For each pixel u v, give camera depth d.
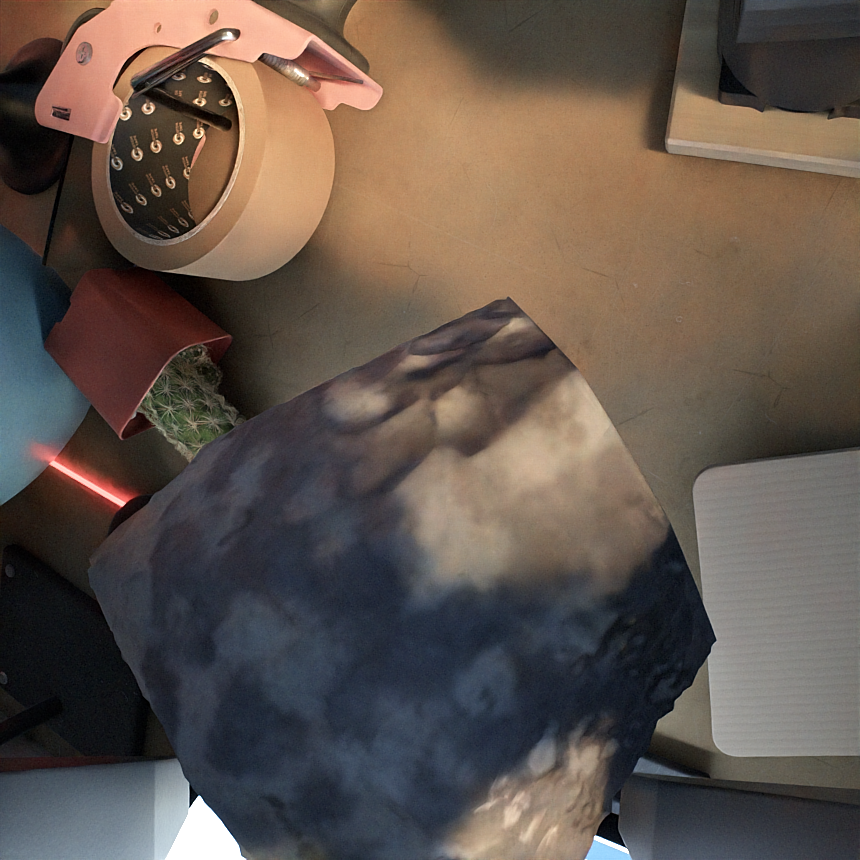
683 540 0.236
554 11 0.232
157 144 0.275
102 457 0.348
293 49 0.208
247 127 0.226
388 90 0.262
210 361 0.300
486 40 0.244
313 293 0.285
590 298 0.240
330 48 0.218
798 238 0.210
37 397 0.267
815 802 0.056
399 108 0.261
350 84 0.263
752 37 0.115
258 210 0.237
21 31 0.348
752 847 0.063
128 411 0.261
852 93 0.172
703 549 0.214
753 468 0.205
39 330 0.265
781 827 0.060
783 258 0.212
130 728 0.348
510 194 0.247
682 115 0.208
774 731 0.209
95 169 0.259
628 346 0.237
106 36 0.242
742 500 0.207
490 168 0.249
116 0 0.238
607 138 0.231
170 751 0.354
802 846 0.057
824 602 0.199
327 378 0.286
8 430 0.253
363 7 0.262
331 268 0.280
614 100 0.228
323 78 0.267
